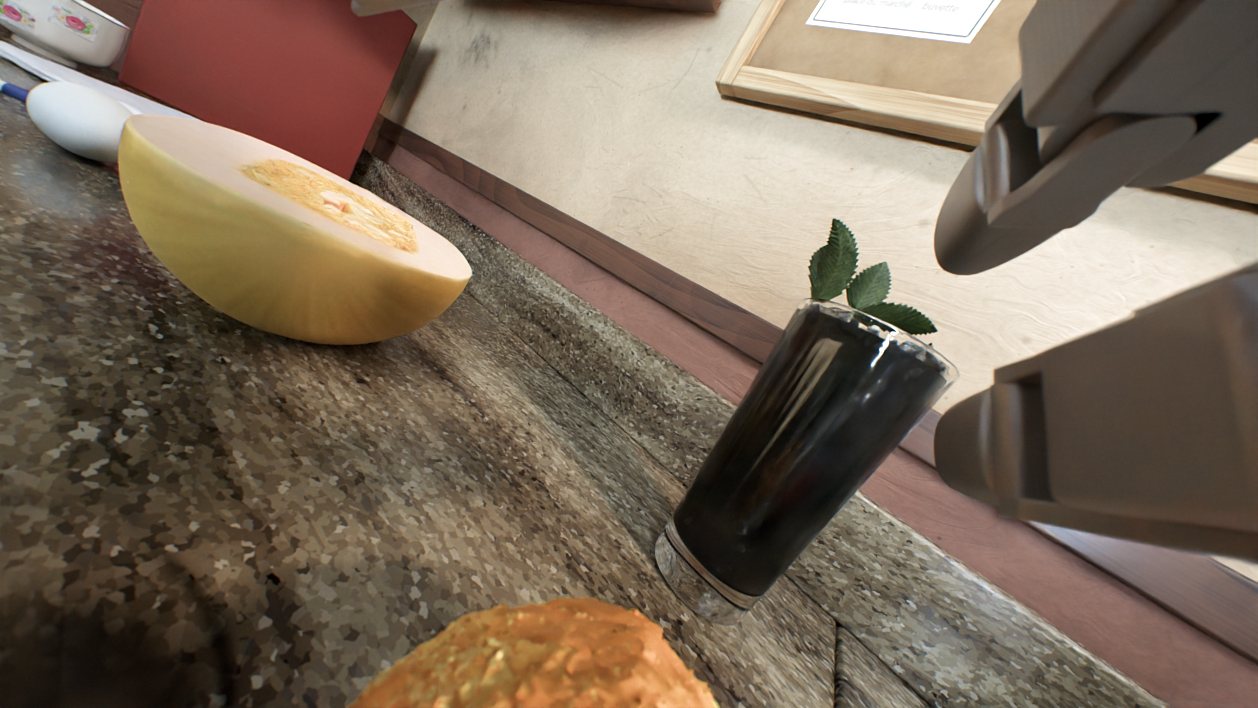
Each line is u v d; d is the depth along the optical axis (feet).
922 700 0.711
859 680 0.657
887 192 0.949
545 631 0.186
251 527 0.348
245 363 0.528
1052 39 0.173
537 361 1.280
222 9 1.631
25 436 0.316
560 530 0.578
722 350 1.094
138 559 0.286
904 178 0.935
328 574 0.348
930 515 0.809
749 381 1.042
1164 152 0.180
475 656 0.166
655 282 1.223
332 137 2.079
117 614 0.255
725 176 1.181
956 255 0.299
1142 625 0.649
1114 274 0.732
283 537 0.355
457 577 0.416
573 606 0.221
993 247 0.274
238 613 0.290
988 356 0.806
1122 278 0.726
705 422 1.003
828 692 0.584
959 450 0.239
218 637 0.271
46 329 0.411
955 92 0.864
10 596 0.238
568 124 1.580
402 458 0.531
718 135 1.215
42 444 0.317
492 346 1.164
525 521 0.554
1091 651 0.651
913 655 0.728
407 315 0.598
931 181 0.906
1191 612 0.616
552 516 0.598
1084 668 0.621
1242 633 0.590
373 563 0.380
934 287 0.871
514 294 1.457
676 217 1.247
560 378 1.252
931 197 0.901
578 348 1.258
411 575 0.390
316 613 0.317
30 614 0.235
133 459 0.345
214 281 0.463
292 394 0.525
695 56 1.308
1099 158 0.189
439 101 2.154
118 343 0.445
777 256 1.062
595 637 0.183
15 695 0.208
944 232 0.301
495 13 1.997
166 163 0.407
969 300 0.836
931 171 0.909
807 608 0.783
